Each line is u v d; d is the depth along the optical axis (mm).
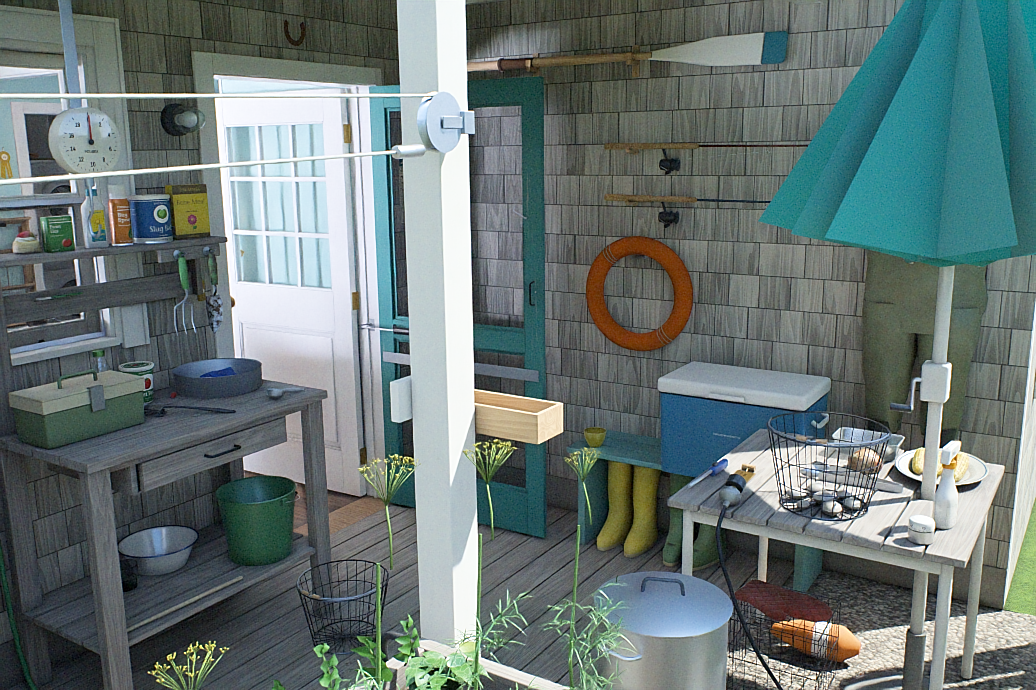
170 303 3487
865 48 3447
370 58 4249
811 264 3701
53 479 3169
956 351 3306
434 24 1633
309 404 3375
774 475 2900
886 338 3423
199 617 3559
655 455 3963
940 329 2588
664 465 3753
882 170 2306
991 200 2156
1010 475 3440
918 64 2307
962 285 3271
